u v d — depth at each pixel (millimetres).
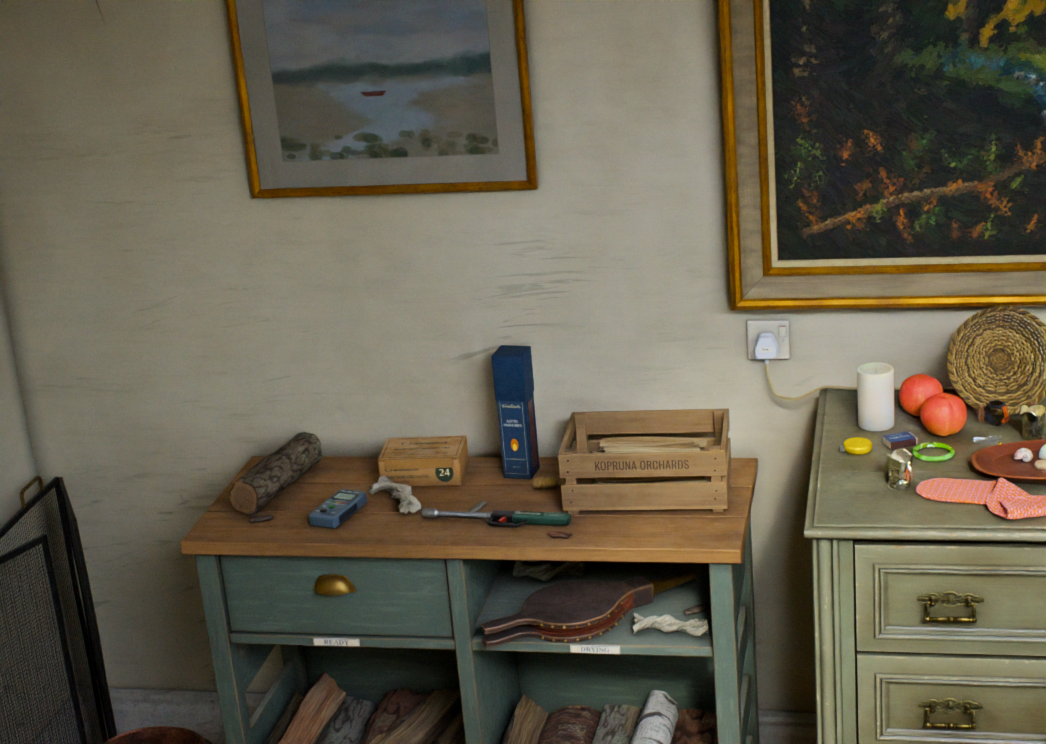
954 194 3433
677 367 3703
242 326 3881
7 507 3992
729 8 3365
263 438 3972
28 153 3838
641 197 3586
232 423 3975
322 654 4105
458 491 3688
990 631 3003
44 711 4157
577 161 3587
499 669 3820
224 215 3794
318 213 3747
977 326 3361
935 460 3194
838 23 3362
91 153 3807
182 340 3925
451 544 3451
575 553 3394
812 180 3481
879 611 3030
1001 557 2951
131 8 3668
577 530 3461
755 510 3784
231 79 3679
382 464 3721
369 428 3907
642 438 3672
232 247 3817
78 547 3851
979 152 3394
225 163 3750
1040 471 3096
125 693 4300
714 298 3632
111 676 4300
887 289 3510
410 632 3571
